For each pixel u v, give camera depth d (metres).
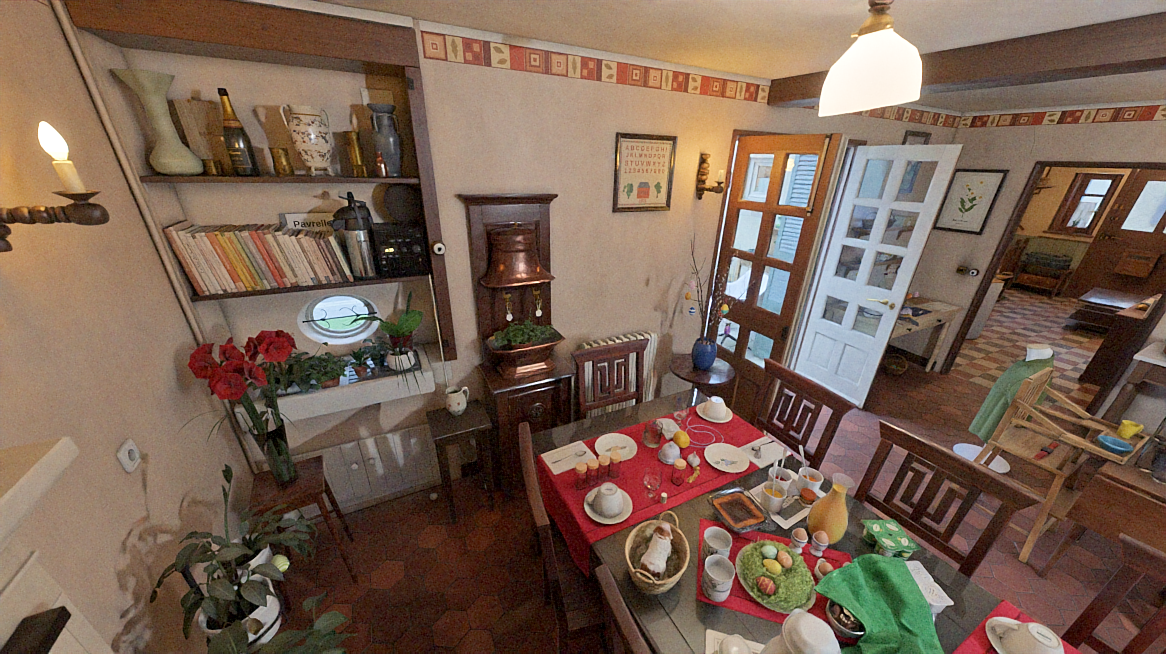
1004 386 2.760
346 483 2.342
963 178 3.916
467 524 2.395
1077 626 1.240
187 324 1.716
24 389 0.916
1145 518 1.771
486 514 2.465
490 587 2.049
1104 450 1.957
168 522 1.329
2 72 1.030
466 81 1.870
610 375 2.292
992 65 1.759
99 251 1.258
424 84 1.800
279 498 1.734
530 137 2.098
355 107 1.964
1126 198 6.452
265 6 1.478
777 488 1.606
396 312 2.426
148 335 1.425
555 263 2.446
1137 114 2.993
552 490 1.713
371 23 1.631
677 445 1.904
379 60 1.687
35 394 0.941
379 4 1.541
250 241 1.744
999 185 3.697
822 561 1.344
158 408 1.398
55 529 0.923
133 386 1.291
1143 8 1.350
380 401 2.168
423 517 2.431
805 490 1.603
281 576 1.114
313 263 1.885
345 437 2.255
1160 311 3.050
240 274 1.768
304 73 1.833
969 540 2.397
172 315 1.611
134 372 1.309
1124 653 1.168
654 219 2.661
